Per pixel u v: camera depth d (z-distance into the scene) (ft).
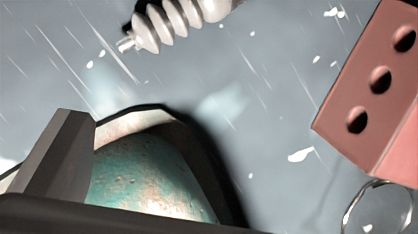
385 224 1.493
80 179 0.560
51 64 1.067
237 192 1.304
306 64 1.252
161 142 1.155
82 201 0.590
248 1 1.157
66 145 0.535
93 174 1.099
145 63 1.128
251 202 1.327
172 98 1.172
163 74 1.148
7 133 1.082
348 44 1.271
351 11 1.245
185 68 1.160
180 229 0.387
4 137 1.083
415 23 1.186
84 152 0.558
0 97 1.055
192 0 1.051
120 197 1.058
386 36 1.225
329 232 1.439
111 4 1.067
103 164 1.109
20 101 1.070
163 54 1.134
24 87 1.064
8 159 1.100
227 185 1.289
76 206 0.391
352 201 1.430
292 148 1.314
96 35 1.077
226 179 1.282
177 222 0.392
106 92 1.121
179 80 1.164
